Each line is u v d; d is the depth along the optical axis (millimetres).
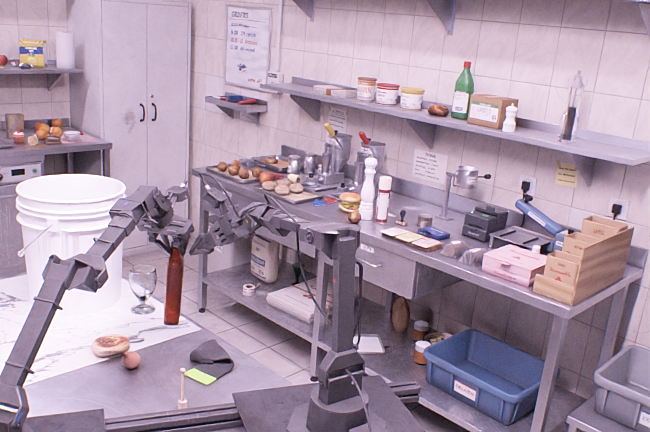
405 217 3182
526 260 2518
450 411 2799
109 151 4288
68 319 1903
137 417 1418
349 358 1372
